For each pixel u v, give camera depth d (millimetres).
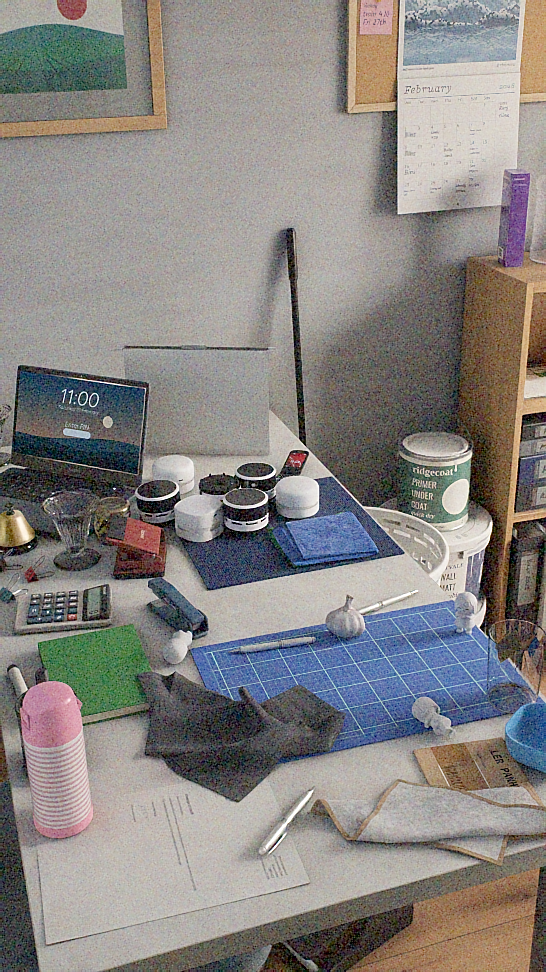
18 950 1485
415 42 2362
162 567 1860
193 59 2238
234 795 1347
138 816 1318
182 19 2200
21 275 2301
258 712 1443
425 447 2579
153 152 2287
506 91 2470
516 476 2576
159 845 1273
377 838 1262
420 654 1621
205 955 1154
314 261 2506
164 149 2292
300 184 2420
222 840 1278
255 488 2073
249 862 1245
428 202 2496
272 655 1626
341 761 1405
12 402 2407
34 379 2223
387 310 2619
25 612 1736
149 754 1419
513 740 1367
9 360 2367
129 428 2143
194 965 1155
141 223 2339
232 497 1976
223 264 2437
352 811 1304
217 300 2467
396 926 2049
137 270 2378
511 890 2155
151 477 2244
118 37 2162
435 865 1237
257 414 2297
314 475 2237
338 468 2757
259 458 2325
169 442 2350
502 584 2700
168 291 2420
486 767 1383
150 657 1634
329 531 1954
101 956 1131
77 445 2196
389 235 2541
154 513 2001
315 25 2291
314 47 2308
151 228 2351
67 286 2342
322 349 2605
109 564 1904
